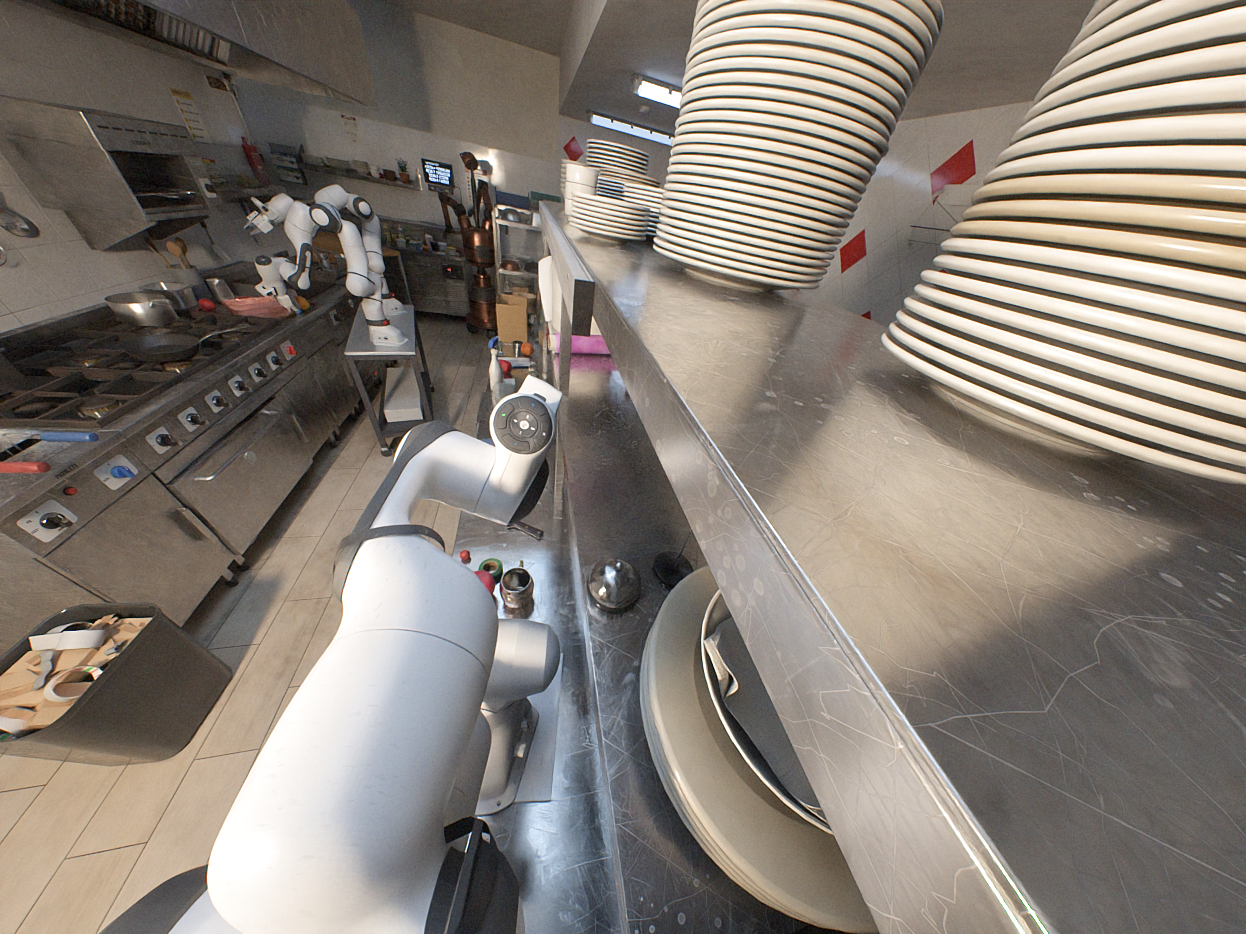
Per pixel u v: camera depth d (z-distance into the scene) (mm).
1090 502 143
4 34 1312
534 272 3370
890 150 2140
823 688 79
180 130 1663
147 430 1210
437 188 4223
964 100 1657
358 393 2715
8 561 923
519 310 2202
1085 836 52
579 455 745
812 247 404
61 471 964
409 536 272
